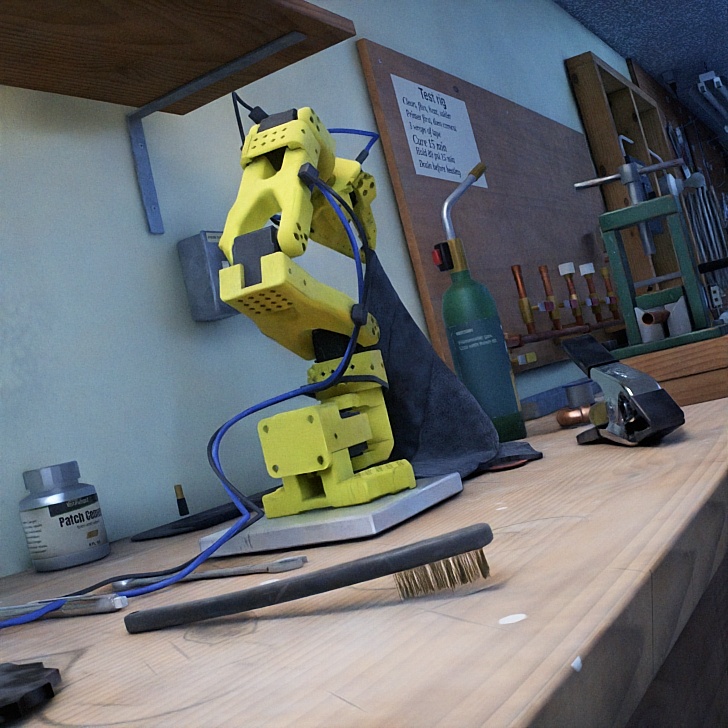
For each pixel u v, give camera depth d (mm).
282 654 342
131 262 1050
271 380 1229
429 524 581
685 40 3726
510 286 1971
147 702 311
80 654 412
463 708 241
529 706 231
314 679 300
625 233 2878
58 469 782
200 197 1182
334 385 717
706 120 5422
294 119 706
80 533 774
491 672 265
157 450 1022
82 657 405
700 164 4857
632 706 293
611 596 314
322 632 363
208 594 506
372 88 1644
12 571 823
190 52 948
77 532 772
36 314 915
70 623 500
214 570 561
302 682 299
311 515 629
